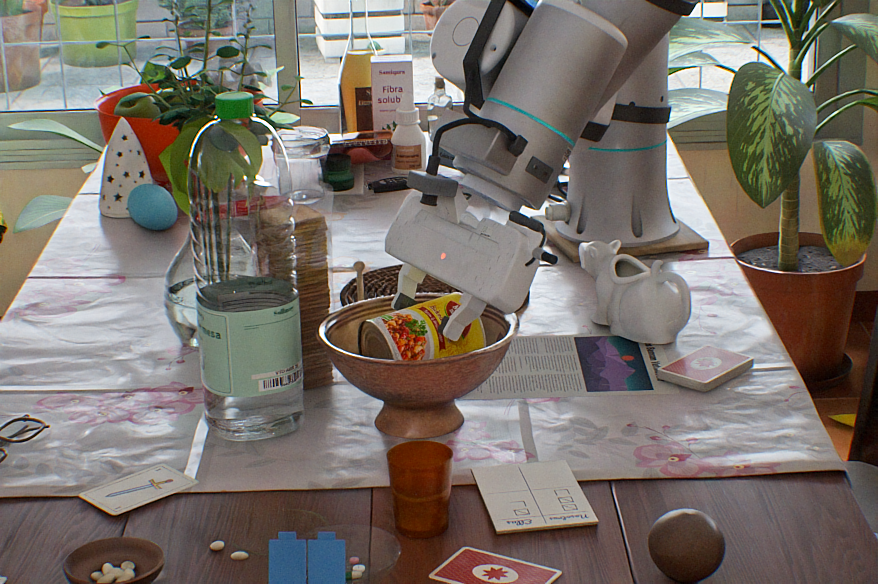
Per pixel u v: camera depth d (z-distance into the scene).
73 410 1.847
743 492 1.632
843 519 1.577
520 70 1.732
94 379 1.926
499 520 1.580
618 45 1.742
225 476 1.687
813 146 3.439
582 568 1.504
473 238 1.736
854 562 1.502
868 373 2.379
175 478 1.682
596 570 1.500
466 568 1.507
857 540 1.539
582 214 2.293
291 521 1.600
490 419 1.799
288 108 3.991
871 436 2.394
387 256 2.295
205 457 1.728
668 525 1.457
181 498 1.649
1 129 4.027
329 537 1.416
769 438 1.733
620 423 1.781
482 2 1.800
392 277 2.191
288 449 1.740
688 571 1.446
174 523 1.602
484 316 1.820
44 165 3.998
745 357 1.905
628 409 1.813
